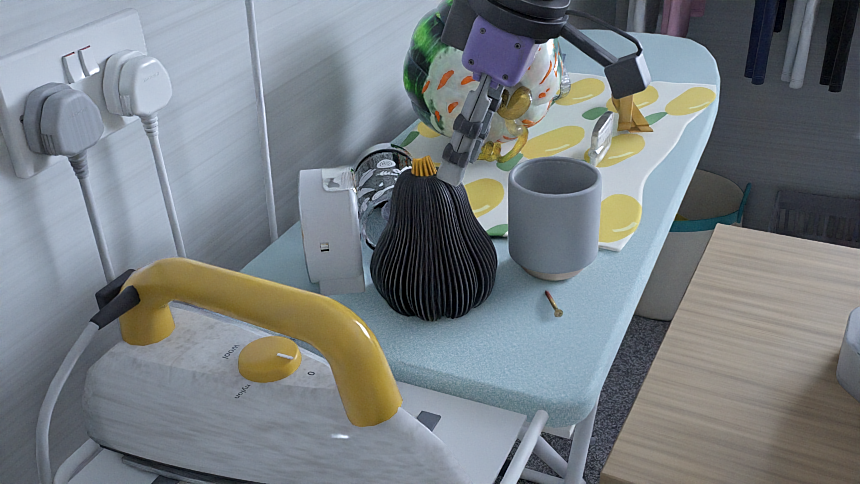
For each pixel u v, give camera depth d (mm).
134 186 722
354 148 1062
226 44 800
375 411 522
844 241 2175
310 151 968
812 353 830
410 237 681
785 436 735
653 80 1169
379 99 1100
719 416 760
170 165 758
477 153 682
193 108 773
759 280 943
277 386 545
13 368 639
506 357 661
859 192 2177
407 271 683
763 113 2183
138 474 588
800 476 695
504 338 682
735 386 793
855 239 2162
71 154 606
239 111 836
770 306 900
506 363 654
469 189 910
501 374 643
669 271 2075
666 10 1723
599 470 1737
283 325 518
